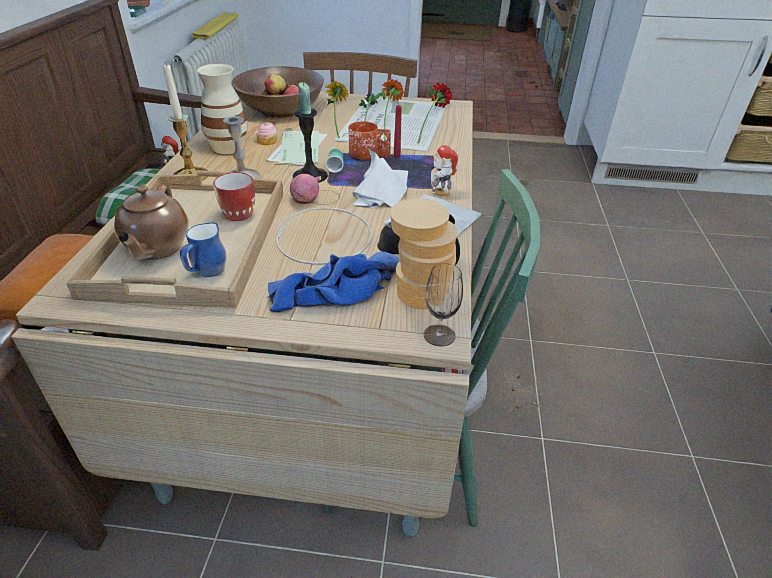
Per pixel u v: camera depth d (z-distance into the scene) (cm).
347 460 114.0
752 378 195.9
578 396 187.7
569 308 224.2
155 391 107.9
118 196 181.9
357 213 134.8
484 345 124.2
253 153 160.3
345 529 149.5
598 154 302.0
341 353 98.9
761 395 189.8
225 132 153.0
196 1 268.9
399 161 157.5
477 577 140.3
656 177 303.2
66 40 175.8
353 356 99.0
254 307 106.4
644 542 148.4
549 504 156.4
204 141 166.2
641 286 236.6
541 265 247.4
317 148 162.2
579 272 243.7
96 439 121.2
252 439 113.7
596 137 309.4
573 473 164.4
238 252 119.3
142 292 106.0
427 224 97.3
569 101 352.2
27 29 159.0
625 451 170.8
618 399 187.1
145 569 140.7
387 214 134.7
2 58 152.0
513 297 104.0
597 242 263.0
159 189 120.4
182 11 256.3
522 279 98.2
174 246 115.4
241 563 142.1
